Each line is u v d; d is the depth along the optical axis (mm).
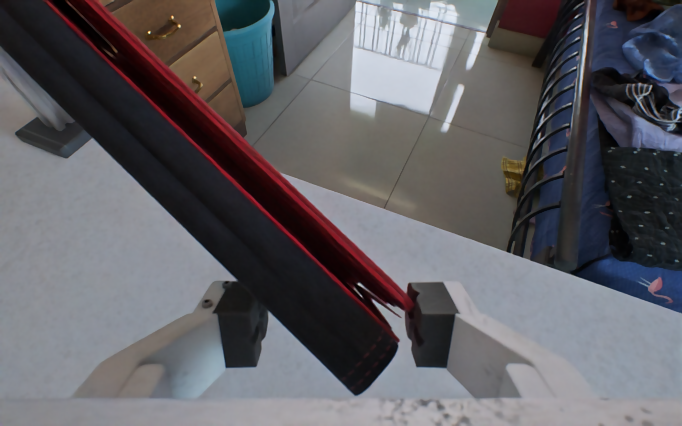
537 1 1593
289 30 1491
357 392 73
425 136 1420
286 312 73
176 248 270
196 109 93
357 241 278
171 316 240
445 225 1172
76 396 58
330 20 1818
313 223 93
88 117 76
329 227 83
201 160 79
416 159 1345
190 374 77
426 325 83
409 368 224
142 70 121
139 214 287
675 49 924
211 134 109
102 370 63
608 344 236
